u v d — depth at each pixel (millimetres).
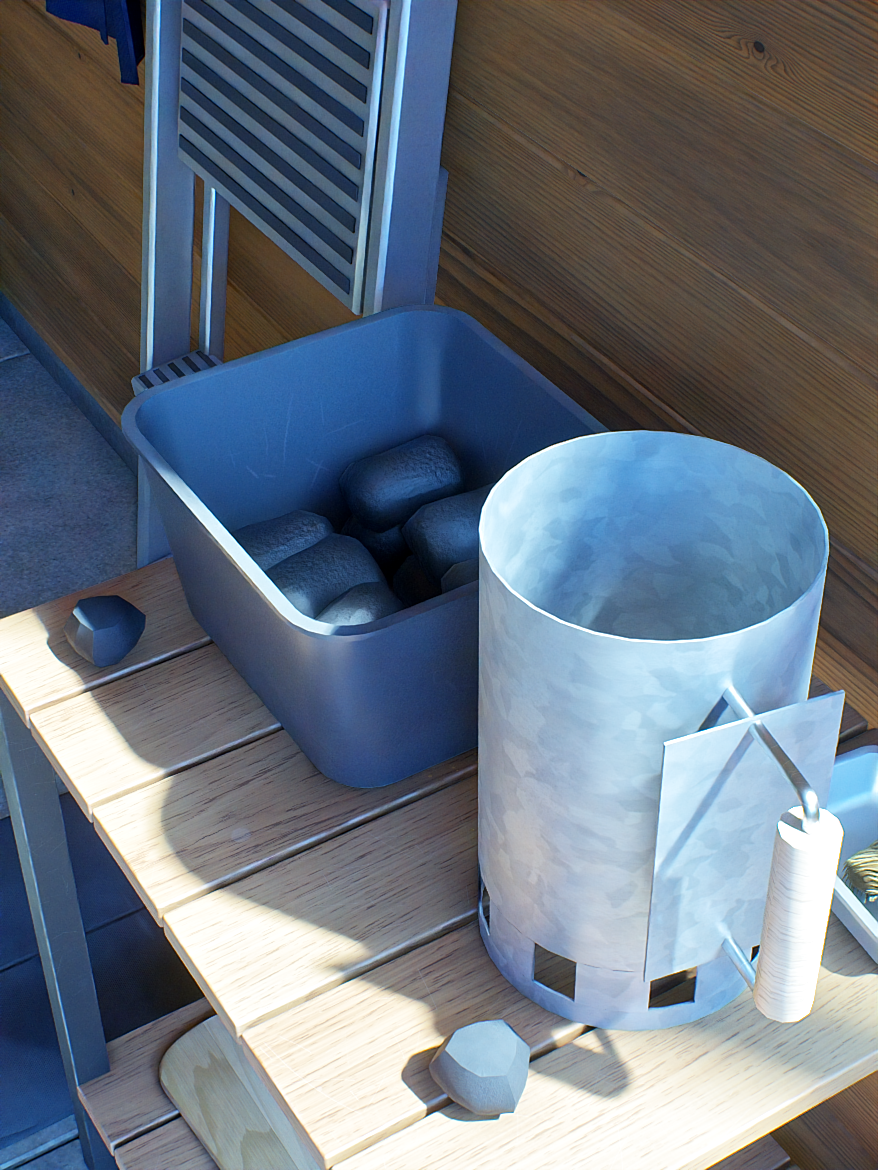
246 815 1153
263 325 1916
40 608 1302
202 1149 1513
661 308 1298
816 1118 1499
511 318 1480
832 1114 1479
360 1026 1032
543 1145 974
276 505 1318
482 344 1278
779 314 1192
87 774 1180
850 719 1212
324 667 1080
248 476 1295
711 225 1217
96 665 1241
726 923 948
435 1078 989
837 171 1096
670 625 1059
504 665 920
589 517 1012
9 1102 1687
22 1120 1680
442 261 1544
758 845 920
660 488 1004
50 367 2606
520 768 947
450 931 1092
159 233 1733
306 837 1138
